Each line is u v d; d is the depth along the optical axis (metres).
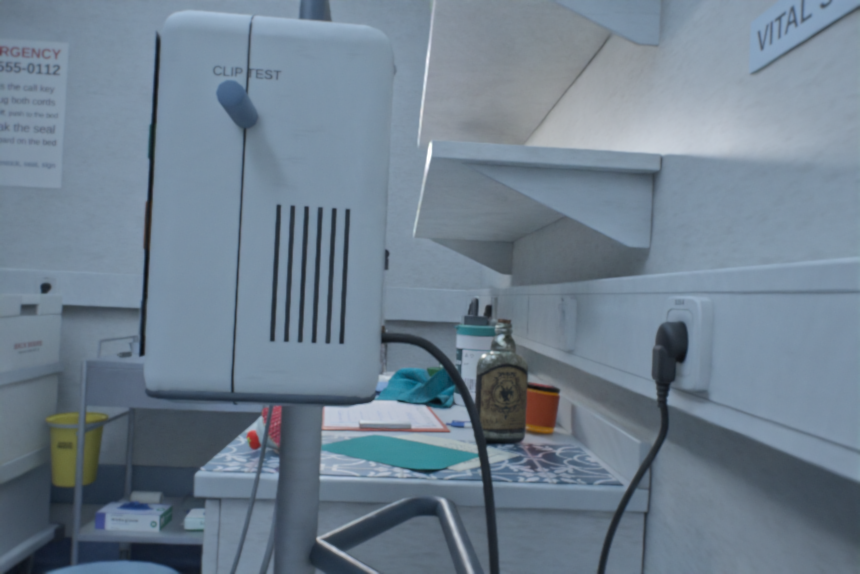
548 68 1.300
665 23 0.890
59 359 2.741
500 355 1.074
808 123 0.561
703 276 0.602
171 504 2.581
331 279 0.399
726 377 0.551
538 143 1.722
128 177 2.760
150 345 0.392
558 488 0.856
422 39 2.821
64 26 2.754
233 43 0.395
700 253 0.753
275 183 0.396
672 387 0.657
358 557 0.854
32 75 2.743
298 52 0.398
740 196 0.669
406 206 2.811
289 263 0.396
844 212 0.509
